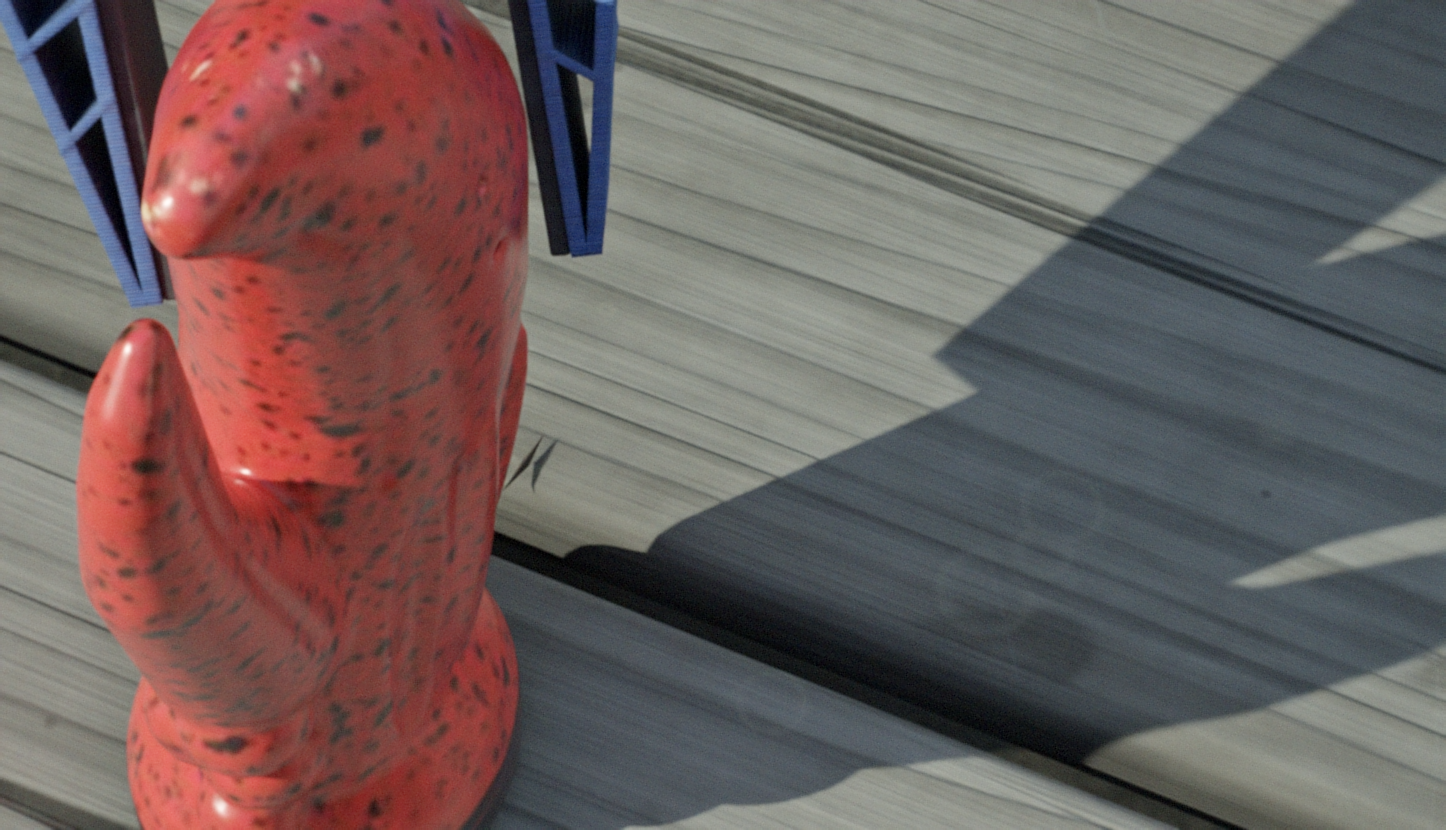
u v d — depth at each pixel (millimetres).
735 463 425
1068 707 410
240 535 331
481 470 361
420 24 322
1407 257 442
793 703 408
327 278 322
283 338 329
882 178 447
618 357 432
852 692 425
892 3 461
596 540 423
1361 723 408
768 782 403
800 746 405
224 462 349
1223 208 445
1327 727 408
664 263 440
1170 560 419
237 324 328
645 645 412
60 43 354
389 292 329
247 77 309
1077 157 449
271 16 314
